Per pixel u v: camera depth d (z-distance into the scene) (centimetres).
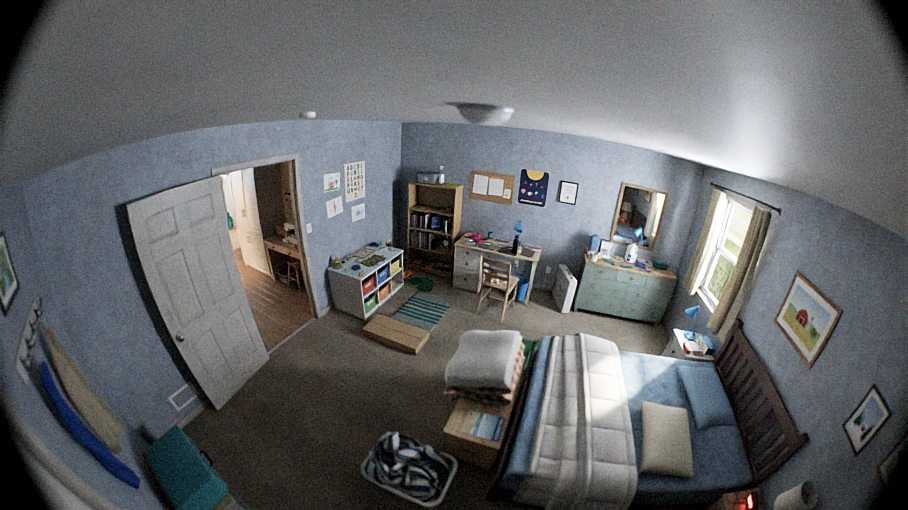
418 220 442.3
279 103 105.8
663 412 145.4
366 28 34.2
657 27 21.5
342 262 346.5
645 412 151.8
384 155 401.1
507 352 196.2
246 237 396.4
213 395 167.1
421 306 379.3
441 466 157.3
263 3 18.9
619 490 102.4
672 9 16.3
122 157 84.9
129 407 86.8
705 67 26.2
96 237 73.9
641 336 328.7
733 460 94.8
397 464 145.2
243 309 213.6
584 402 164.5
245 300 216.1
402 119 328.1
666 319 347.6
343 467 161.4
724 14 12.1
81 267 61.7
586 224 378.9
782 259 126.3
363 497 141.3
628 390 180.9
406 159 441.8
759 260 159.2
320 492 136.5
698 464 105.3
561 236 398.7
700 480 93.5
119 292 94.9
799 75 11.6
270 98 87.8
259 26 24.8
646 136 155.1
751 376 129.7
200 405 160.8
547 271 421.6
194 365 151.4
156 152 112.1
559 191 377.0
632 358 214.7
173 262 136.0
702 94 38.4
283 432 176.2
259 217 360.1
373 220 412.2
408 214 440.2
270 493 121.5
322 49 41.8
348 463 165.8
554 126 243.4
